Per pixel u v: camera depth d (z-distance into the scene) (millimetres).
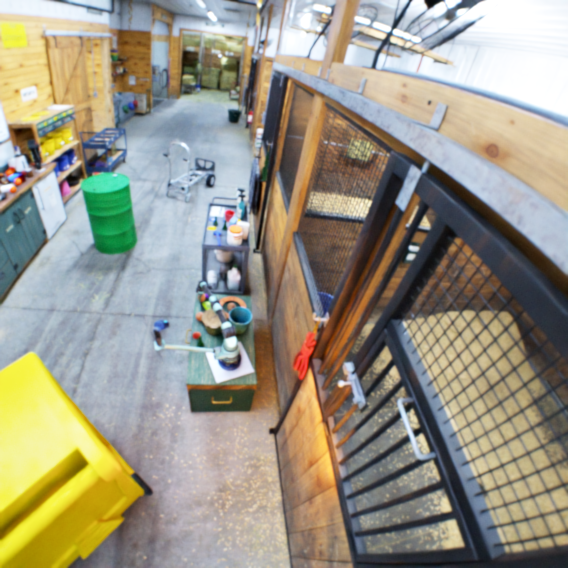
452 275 3084
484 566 370
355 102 1016
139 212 4312
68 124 4202
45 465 770
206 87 16192
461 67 4573
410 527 587
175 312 3011
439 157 586
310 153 1880
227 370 2011
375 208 885
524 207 390
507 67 3612
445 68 5003
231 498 1829
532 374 3257
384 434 2410
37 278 2914
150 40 7699
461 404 2764
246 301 2584
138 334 2706
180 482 1837
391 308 777
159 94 11591
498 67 3761
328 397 1177
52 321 2563
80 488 782
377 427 2453
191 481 1860
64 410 924
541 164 418
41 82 3302
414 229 723
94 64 5221
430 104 710
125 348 2558
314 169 1963
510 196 415
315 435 1312
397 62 6675
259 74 6611
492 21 2719
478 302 3543
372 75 1032
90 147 4441
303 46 11161
